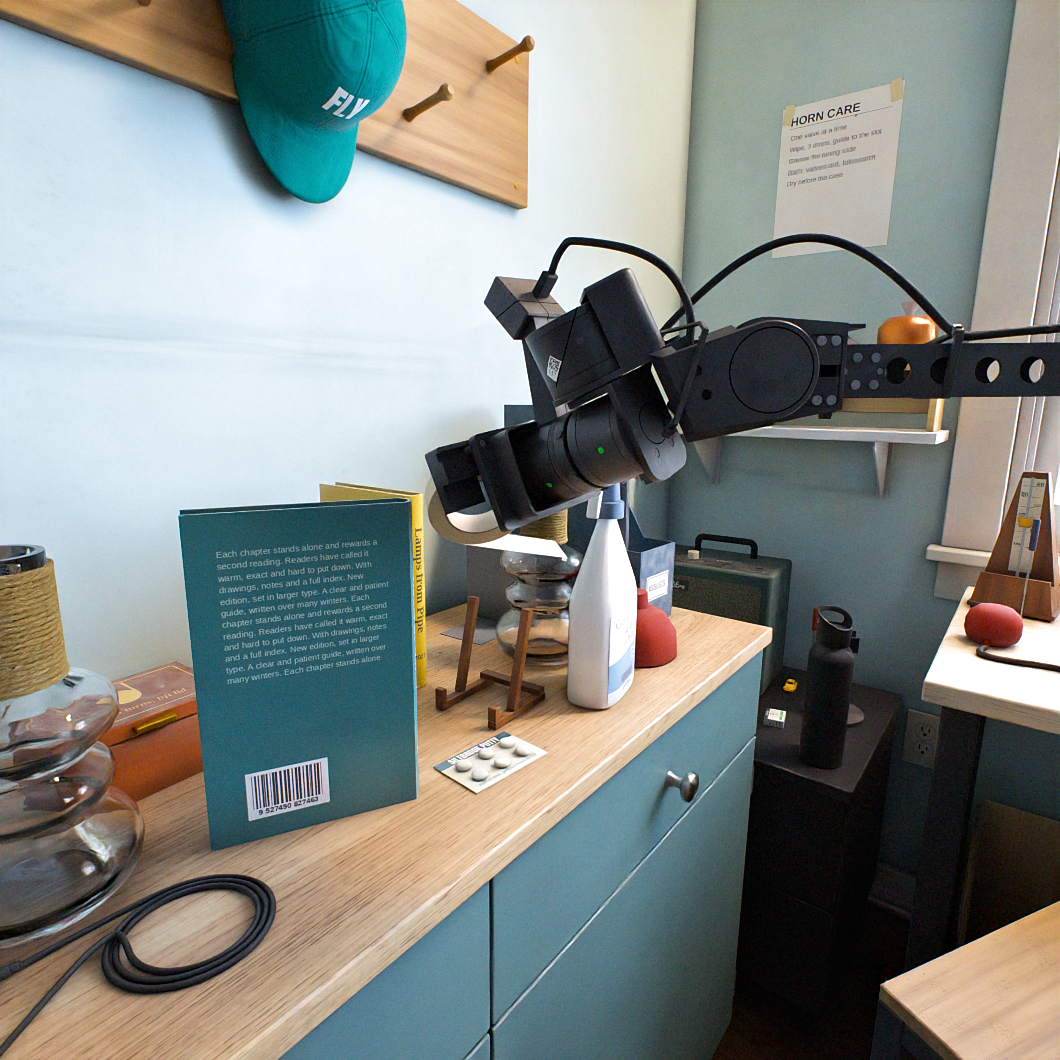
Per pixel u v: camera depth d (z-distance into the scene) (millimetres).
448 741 603
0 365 554
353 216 803
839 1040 1125
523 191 1013
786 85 1308
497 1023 508
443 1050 455
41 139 555
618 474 417
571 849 561
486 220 983
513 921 504
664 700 690
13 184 545
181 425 676
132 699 532
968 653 883
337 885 423
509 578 903
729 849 919
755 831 1095
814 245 1321
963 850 1234
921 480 1270
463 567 1044
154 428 656
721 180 1412
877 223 1249
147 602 672
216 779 446
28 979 353
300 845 461
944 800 839
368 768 493
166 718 512
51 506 596
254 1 605
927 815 855
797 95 1299
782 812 1060
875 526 1332
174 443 673
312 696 464
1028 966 620
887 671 1360
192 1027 327
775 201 1353
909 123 1195
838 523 1374
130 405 636
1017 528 1050
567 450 429
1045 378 401
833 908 1034
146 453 653
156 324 645
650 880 708
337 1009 371
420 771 554
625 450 396
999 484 1181
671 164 1395
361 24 623
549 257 1113
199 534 413
